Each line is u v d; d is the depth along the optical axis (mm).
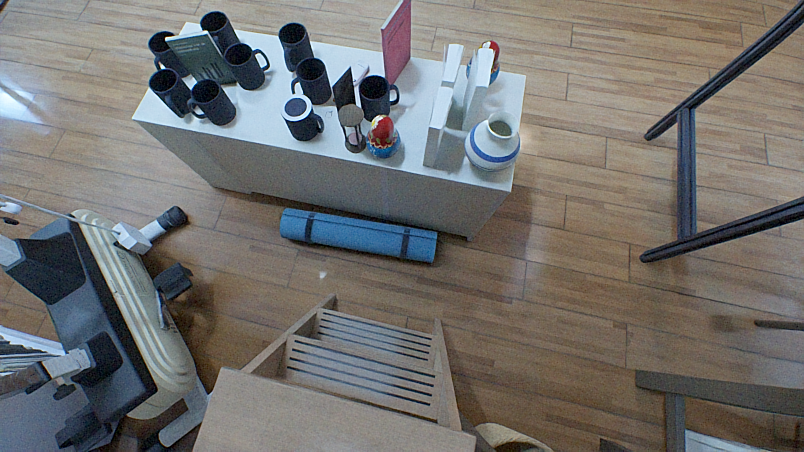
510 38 1655
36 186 1505
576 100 1535
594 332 1237
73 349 891
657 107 1509
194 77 994
